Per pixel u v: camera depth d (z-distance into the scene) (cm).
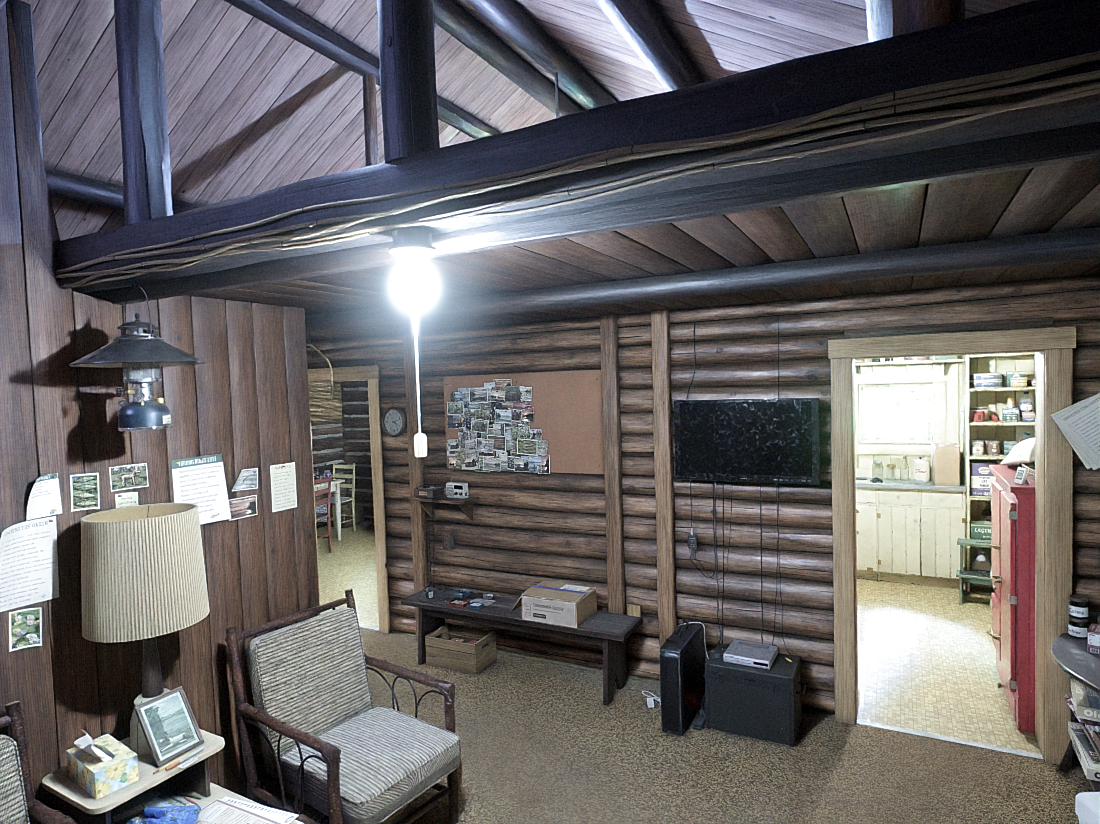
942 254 207.2
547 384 422.1
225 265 198.4
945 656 424.8
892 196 152.4
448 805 290.2
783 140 113.3
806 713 358.9
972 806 277.9
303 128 522.0
